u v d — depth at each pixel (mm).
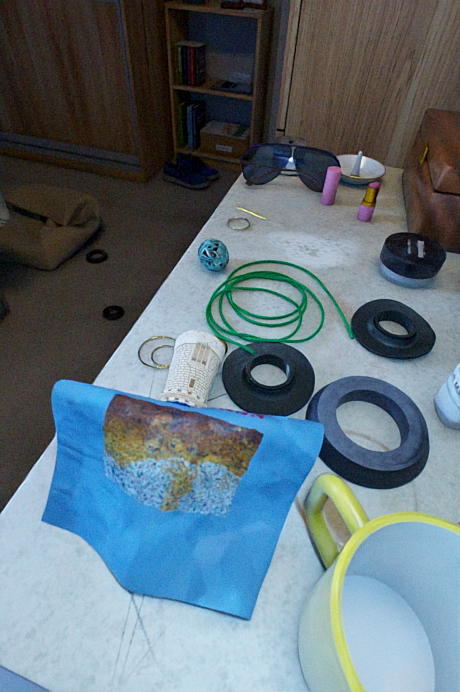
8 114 2231
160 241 1816
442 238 470
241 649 206
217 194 2165
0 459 1054
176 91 2186
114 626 210
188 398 269
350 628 210
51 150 2302
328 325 381
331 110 722
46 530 241
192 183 2170
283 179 601
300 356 341
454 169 414
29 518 245
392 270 421
